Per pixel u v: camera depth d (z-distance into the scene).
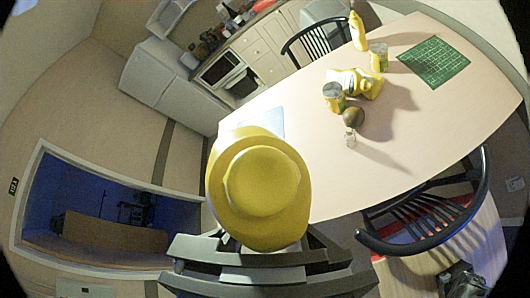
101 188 2.527
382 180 0.335
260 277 0.051
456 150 0.197
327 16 0.784
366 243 0.252
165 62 1.334
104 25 1.051
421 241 0.170
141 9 1.115
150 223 2.753
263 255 0.060
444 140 0.233
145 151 1.488
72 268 0.348
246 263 0.056
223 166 0.055
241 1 1.339
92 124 1.009
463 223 0.105
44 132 0.516
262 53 1.409
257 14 1.099
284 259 0.056
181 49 1.657
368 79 0.416
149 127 1.647
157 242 1.932
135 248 1.574
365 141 0.410
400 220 0.308
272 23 1.151
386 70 0.424
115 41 1.302
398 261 0.222
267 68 1.566
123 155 1.237
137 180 1.265
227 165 0.055
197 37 1.635
